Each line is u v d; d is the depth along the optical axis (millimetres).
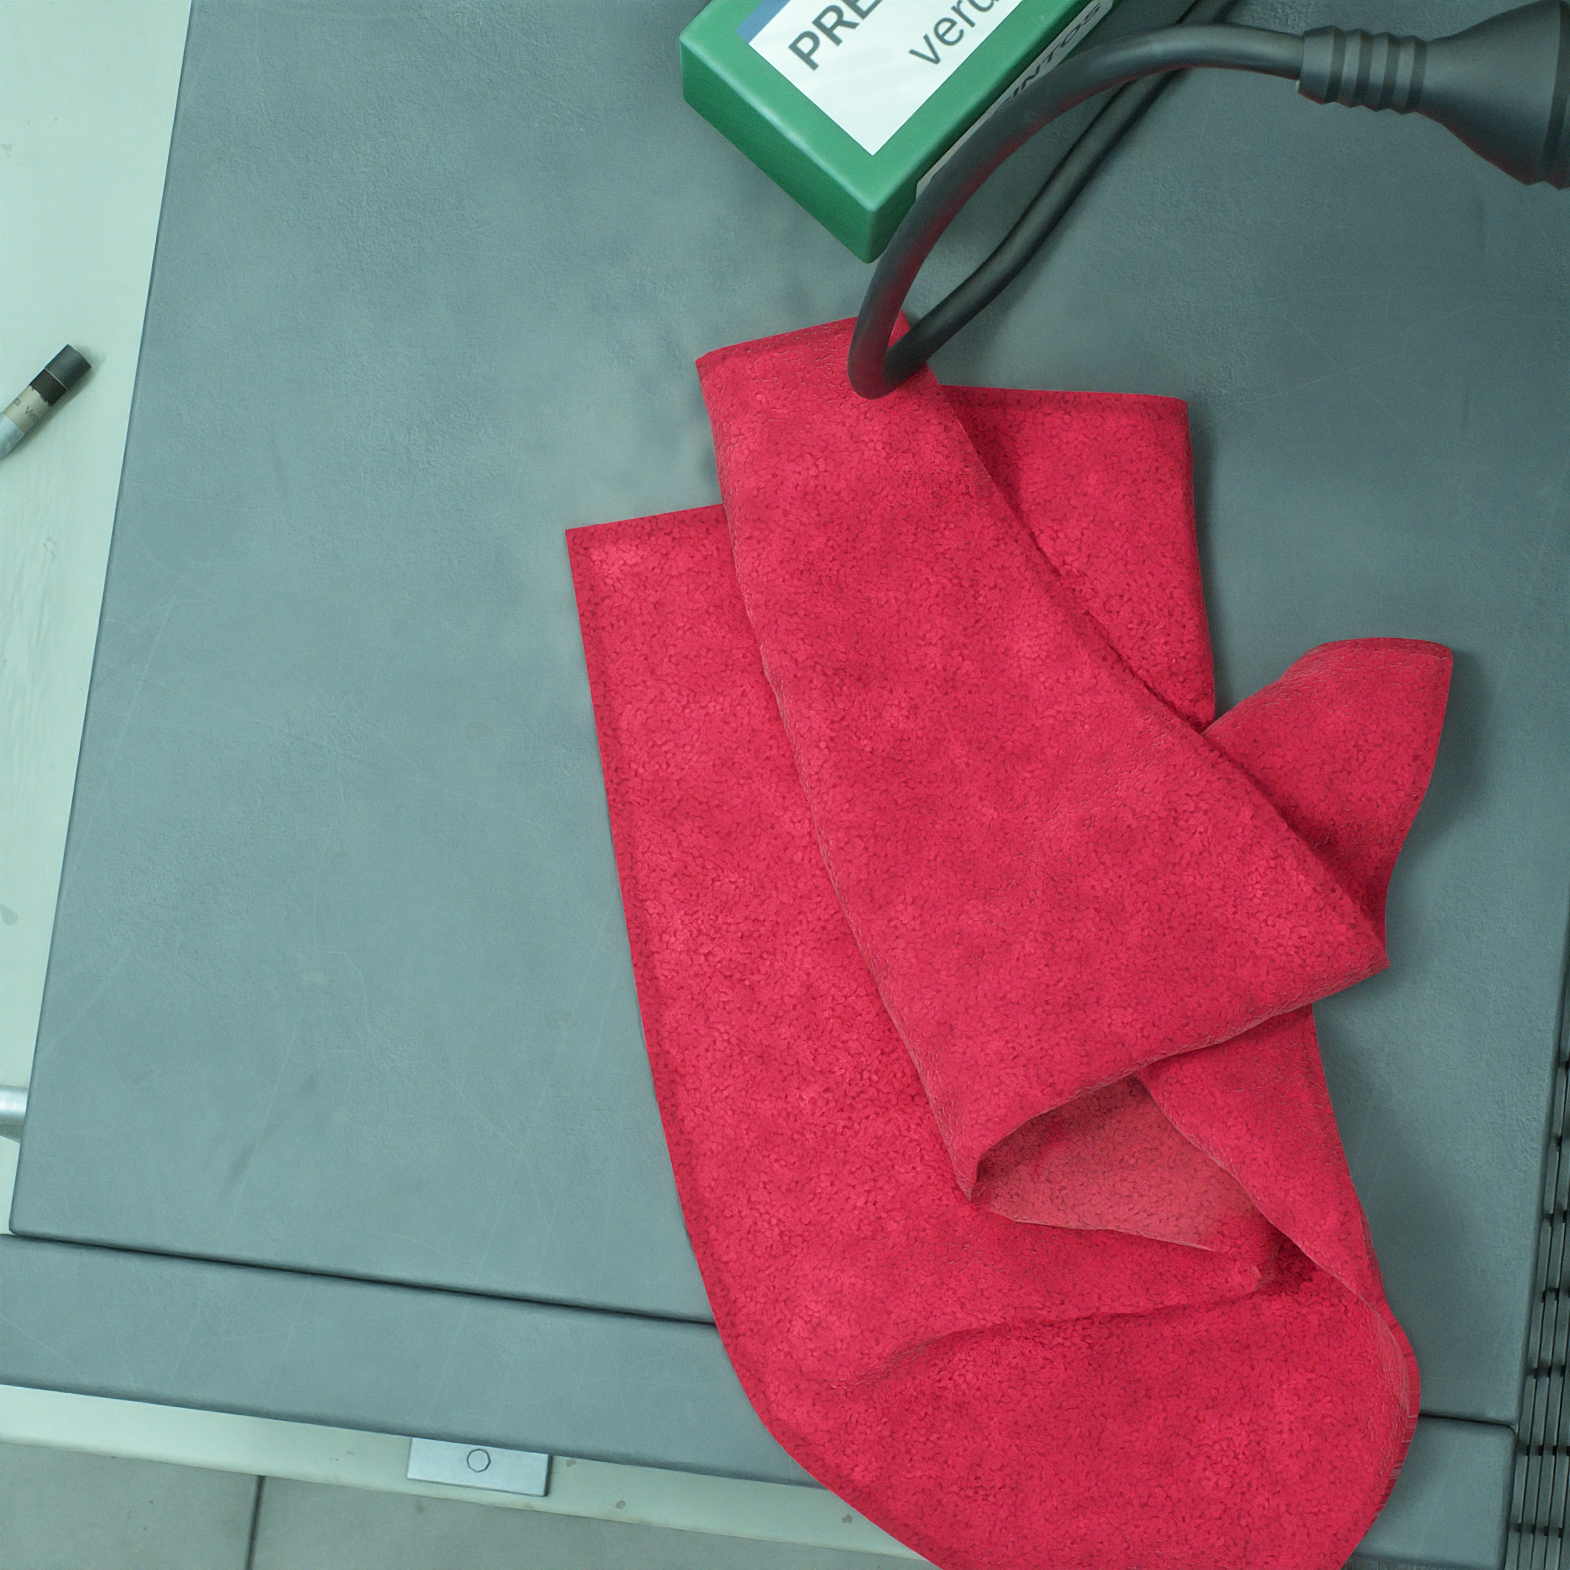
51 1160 856
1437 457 874
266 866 864
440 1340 851
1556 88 664
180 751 867
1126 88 878
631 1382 850
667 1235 854
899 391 857
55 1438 1294
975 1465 845
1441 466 874
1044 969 835
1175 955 835
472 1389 850
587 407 876
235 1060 858
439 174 883
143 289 1341
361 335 878
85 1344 851
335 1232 854
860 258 877
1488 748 866
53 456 1334
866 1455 845
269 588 871
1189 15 880
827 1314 842
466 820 865
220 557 872
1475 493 873
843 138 842
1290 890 838
